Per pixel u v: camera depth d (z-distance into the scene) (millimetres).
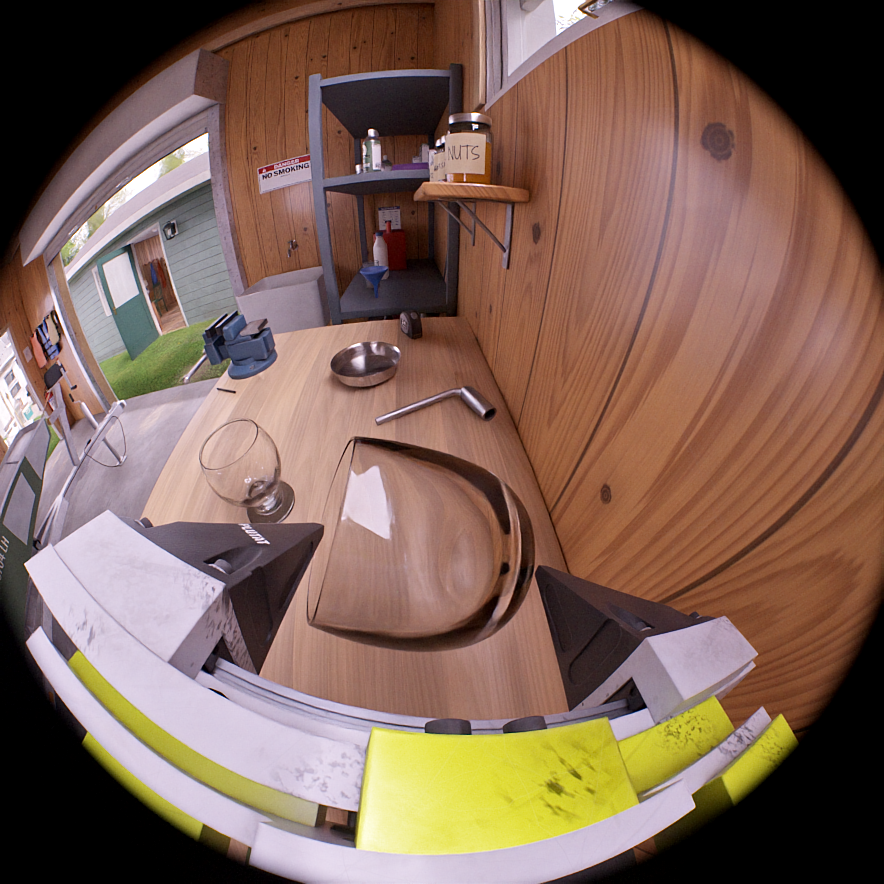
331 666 229
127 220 1697
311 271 1668
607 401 234
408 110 670
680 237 113
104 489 1263
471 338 732
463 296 850
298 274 1663
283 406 532
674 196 102
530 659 238
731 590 94
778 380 72
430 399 515
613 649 52
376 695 211
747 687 50
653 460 178
